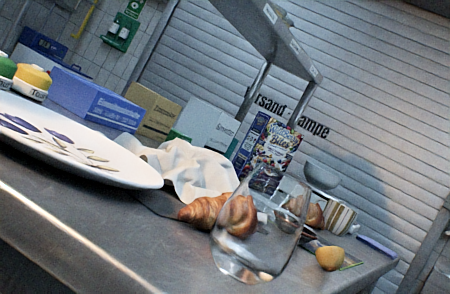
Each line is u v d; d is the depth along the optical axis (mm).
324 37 4183
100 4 4921
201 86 4448
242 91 4328
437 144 3824
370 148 3959
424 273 3782
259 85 2324
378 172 3916
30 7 4343
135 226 578
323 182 1945
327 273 913
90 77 4487
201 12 4541
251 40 2048
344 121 4044
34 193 514
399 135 3910
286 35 1745
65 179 619
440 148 3815
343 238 1637
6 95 795
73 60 4926
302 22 4255
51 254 473
